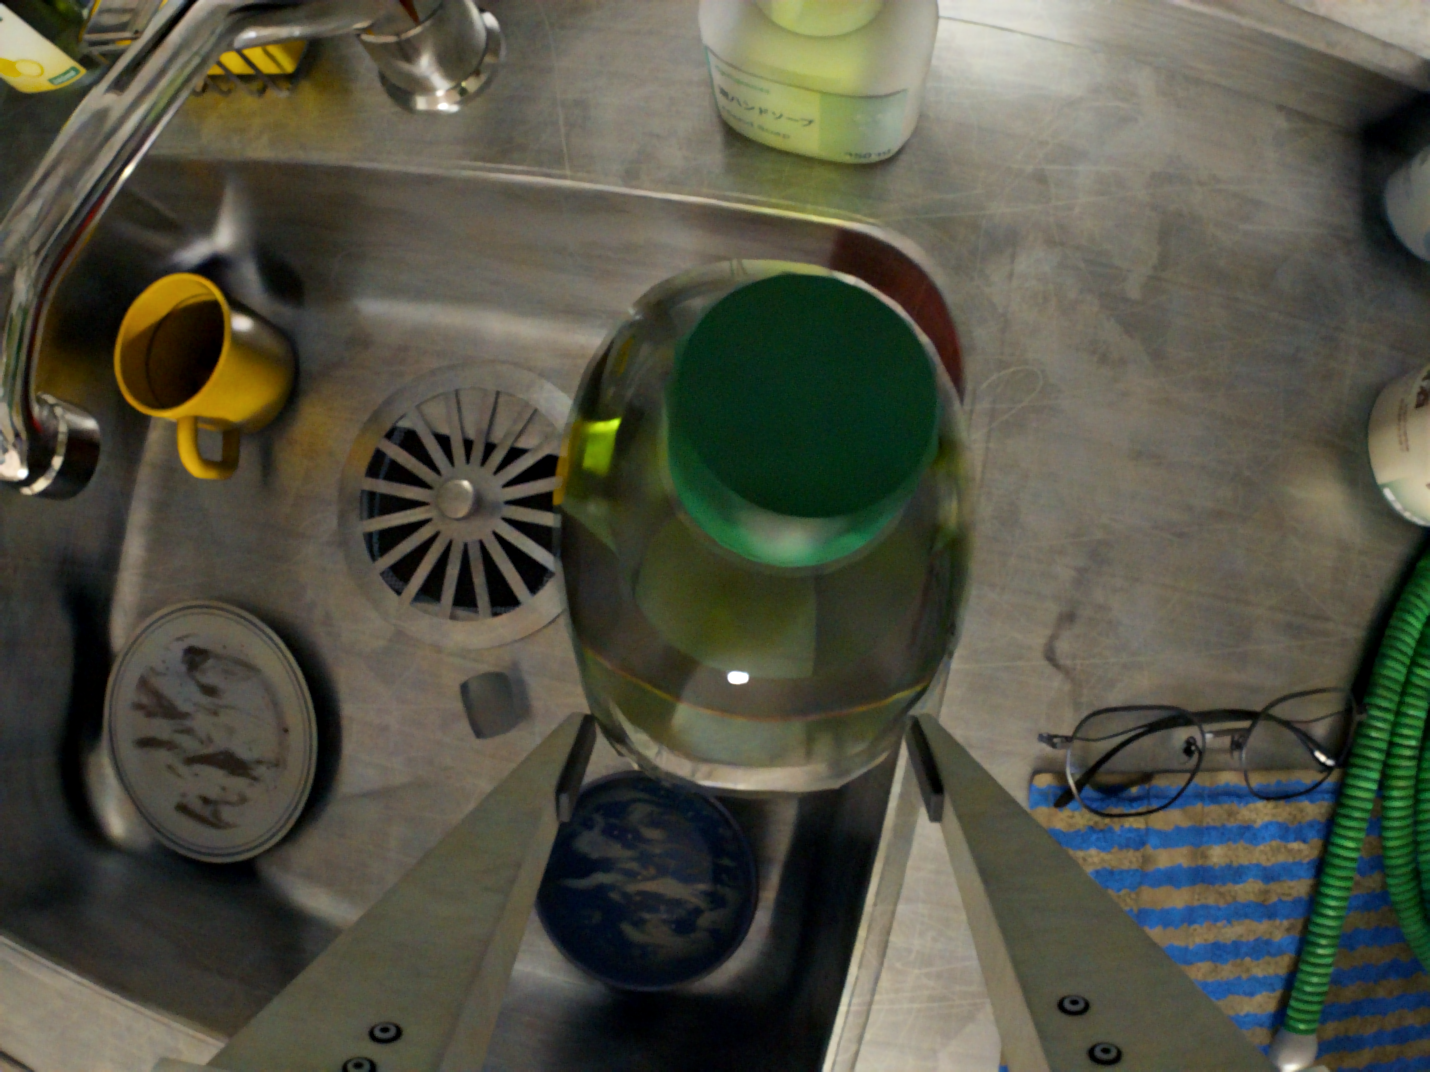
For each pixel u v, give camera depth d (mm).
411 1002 104
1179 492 373
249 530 602
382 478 601
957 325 389
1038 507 378
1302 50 332
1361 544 362
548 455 591
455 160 414
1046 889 125
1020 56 393
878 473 110
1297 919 349
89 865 532
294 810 567
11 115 449
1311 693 330
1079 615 373
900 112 349
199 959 465
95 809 580
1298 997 333
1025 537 378
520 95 414
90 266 517
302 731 570
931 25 321
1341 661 359
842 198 395
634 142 407
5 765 513
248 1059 92
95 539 578
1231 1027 92
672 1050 499
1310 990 330
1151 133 384
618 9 413
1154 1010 97
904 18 317
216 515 605
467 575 590
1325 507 365
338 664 589
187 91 242
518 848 141
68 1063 402
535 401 585
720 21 327
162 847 584
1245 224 377
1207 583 369
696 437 111
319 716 588
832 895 461
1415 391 317
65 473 230
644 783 529
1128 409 377
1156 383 377
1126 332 380
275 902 564
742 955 551
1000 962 115
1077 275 383
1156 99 385
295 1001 103
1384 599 359
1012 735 373
